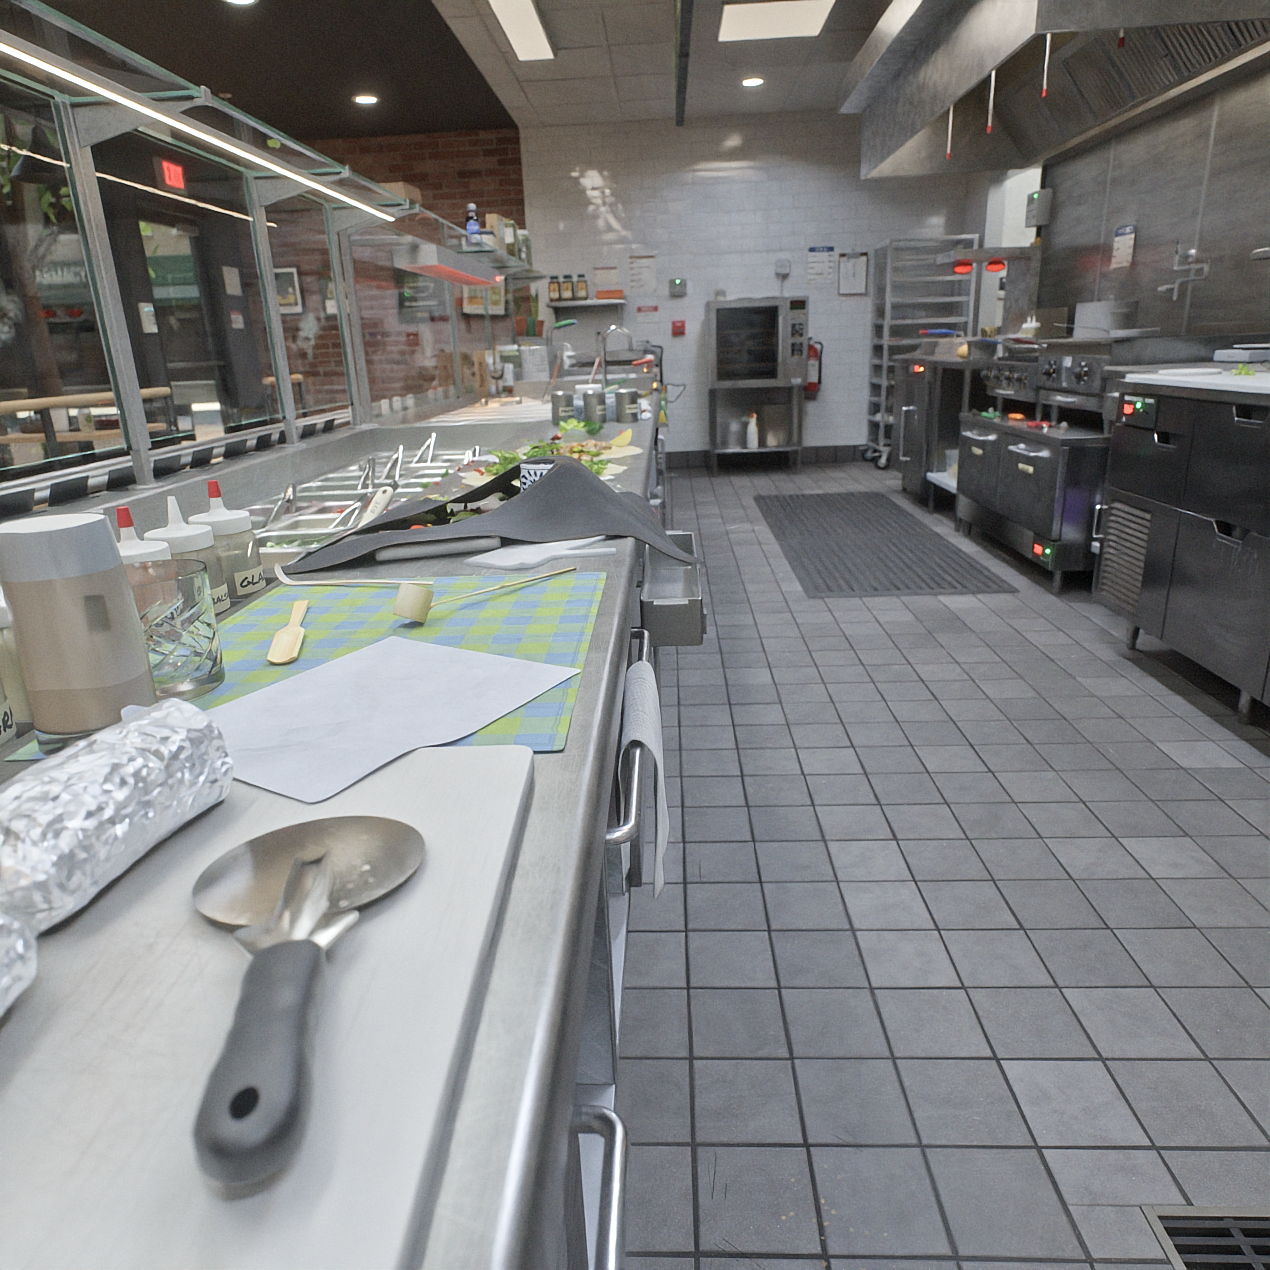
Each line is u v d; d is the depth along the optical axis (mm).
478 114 6607
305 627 805
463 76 5674
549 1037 320
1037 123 5183
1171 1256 1066
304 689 652
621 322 7490
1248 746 2318
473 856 409
